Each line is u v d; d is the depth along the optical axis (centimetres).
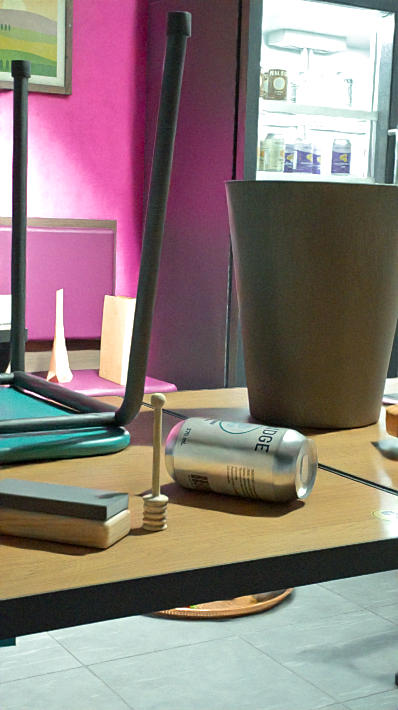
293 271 126.7
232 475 94.2
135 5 373.3
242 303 132.9
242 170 323.7
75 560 77.8
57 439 111.2
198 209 346.6
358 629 263.9
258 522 89.1
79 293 367.4
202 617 266.6
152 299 113.1
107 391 328.8
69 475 103.2
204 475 95.6
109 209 378.0
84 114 368.7
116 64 372.4
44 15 355.9
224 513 91.5
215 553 80.5
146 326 113.5
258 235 127.5
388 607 279.8
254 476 93.2
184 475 96.8
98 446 111.5
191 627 261.6
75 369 375.5
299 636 258.2
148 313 113.2
